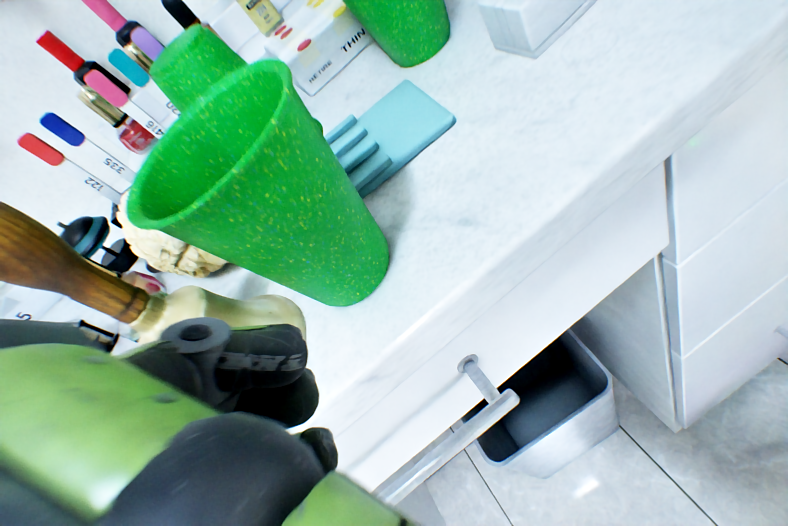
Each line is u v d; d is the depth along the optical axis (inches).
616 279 12.12
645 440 33.73
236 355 3.47
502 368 12.13
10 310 17.53
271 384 3.62
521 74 10.02
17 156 19.32
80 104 19.23
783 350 28.55
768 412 31.04
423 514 35.38
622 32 9.07
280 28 15.02
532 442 26.86
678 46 8.13
